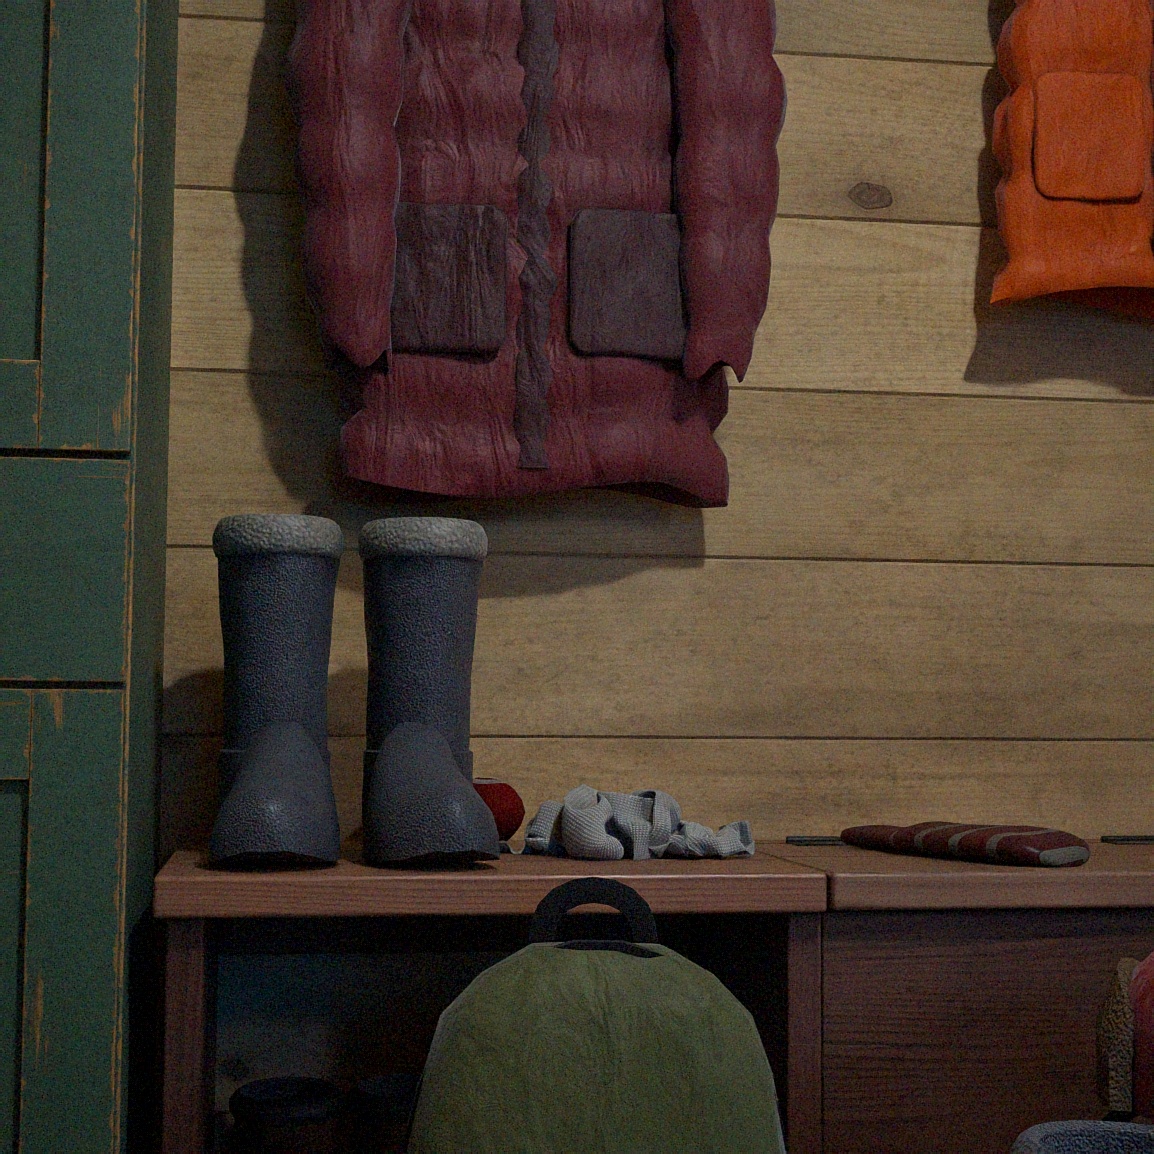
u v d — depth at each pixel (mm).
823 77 2079
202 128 1973
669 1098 1351
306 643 1714
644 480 1913
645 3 1940
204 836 1923
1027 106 2005
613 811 1723
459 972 1952
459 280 1888
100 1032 1461
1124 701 2081
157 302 1734
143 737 1658
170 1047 1517
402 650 1720
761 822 2011
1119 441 2102
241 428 1957
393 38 1884
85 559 1486
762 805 2012
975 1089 1614
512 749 1976
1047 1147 1182
